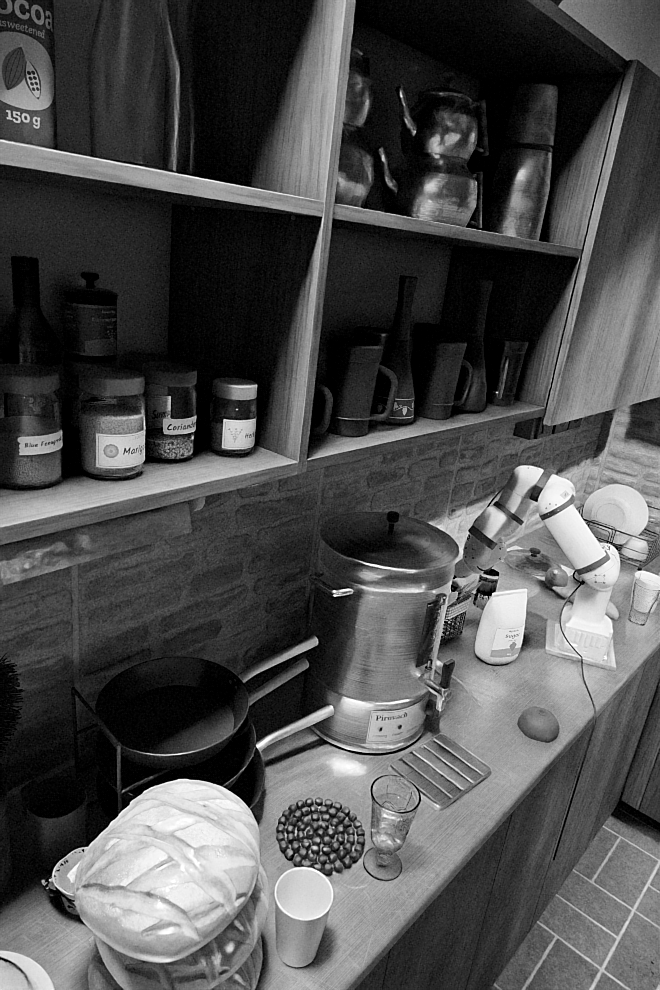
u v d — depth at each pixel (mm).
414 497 1866
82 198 924
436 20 1135
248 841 816
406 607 1227
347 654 1276
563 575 2084
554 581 2086
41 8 646
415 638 1261
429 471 1875
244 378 992
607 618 1799
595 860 2293
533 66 1329
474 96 1485
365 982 1026
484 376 1374
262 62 858
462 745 1398
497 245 1186
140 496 767
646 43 2049
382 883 1074
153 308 1058
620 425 2762
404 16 1133
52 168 588
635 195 1473
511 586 2107
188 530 1033
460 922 1326
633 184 1447
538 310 1495
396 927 1007
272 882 1054
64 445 904
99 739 1110
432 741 1391
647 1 1971
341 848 1127
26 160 571
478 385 1365
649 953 2001
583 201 1390
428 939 1201
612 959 1970
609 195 1377
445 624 1842
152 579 1251
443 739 1390
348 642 1267
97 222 950
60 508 709
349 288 1380
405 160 1178
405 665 1277
